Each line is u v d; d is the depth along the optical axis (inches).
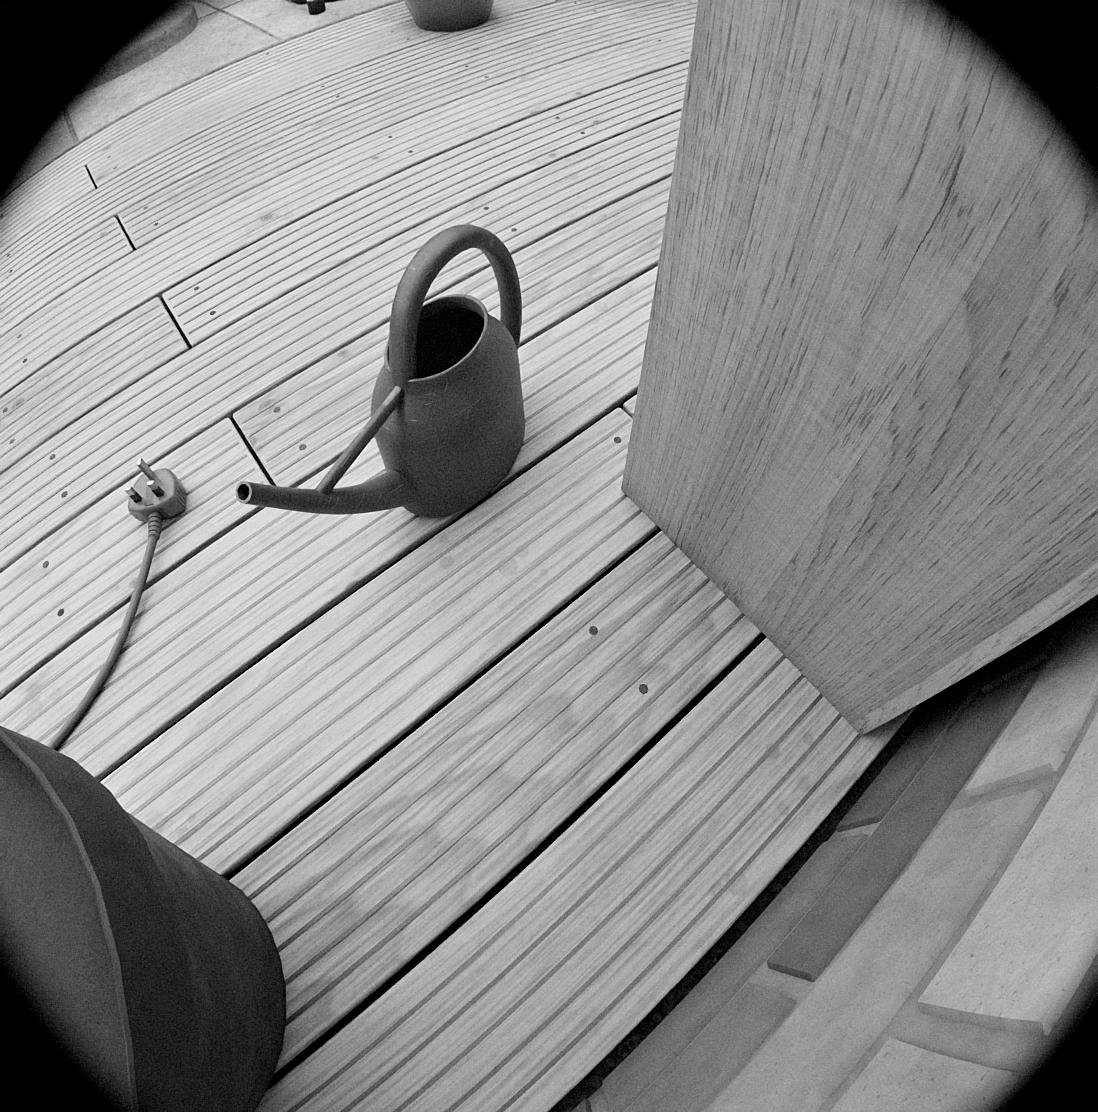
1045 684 10.83
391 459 17.94
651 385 16.11
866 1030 6.87
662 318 14.23
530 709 17.45
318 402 22.64
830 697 17.34
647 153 30.91
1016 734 10.31
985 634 11.37
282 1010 13.49
